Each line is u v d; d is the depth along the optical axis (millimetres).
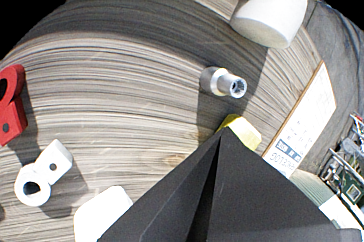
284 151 319
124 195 168
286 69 156
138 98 122
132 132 146
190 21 77
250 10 52
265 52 126
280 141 282
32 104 65
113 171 166
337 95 1673
